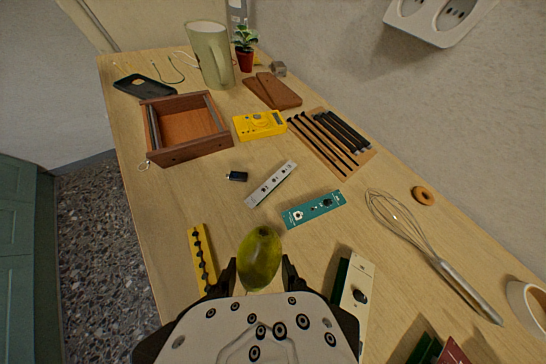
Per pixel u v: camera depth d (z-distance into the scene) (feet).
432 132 0.864
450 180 0.906
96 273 2.433
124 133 0.836
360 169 0.959
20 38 1.702
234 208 0.705
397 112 0.963
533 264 0.764
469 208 0.893
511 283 0.692
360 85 1.070
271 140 0.977
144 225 0.610
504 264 0.756
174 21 1.440
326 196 0.721
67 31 1.883
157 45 1.504
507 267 0.749
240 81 1.304
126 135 0.831
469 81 0.656
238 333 0.201
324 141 1.031
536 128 0.569
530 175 0.638
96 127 2.943
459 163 0.830
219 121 0.842
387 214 0.812
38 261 2.204
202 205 0.690
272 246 0.447
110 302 2.280
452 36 0.575
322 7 1.004
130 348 2.065
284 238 0.667
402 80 0.857
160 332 0.252
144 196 0.671
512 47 0.527
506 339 0.578
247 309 0.241
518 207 0.717
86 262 2.485
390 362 0.499
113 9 1.164
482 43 0.577
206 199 0.708
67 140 2.804
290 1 1.172
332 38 1.059
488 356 0.541
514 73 0.551
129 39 1.351
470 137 0.743
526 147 0.612
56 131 2.599
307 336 0.200
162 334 0.249
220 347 0.182
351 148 0.978
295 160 0.917
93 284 2.356
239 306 0.247
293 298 0.267
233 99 1.151
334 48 1.085
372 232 0.744
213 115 0.860
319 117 1.090
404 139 1.010
